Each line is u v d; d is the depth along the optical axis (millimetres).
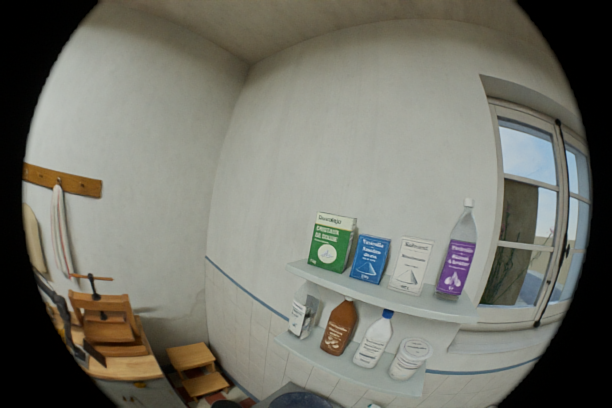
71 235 312
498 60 267
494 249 397
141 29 398
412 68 528
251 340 828
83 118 323
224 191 1113
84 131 356
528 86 184
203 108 1028
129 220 705
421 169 504
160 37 558
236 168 1064
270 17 706
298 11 652
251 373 808
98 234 506
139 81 587
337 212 656
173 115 862
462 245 312
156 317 784
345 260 502
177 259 996
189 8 491
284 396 447
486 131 365
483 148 375
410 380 270
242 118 1126
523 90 225
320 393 523
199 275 1146
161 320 814
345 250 494
